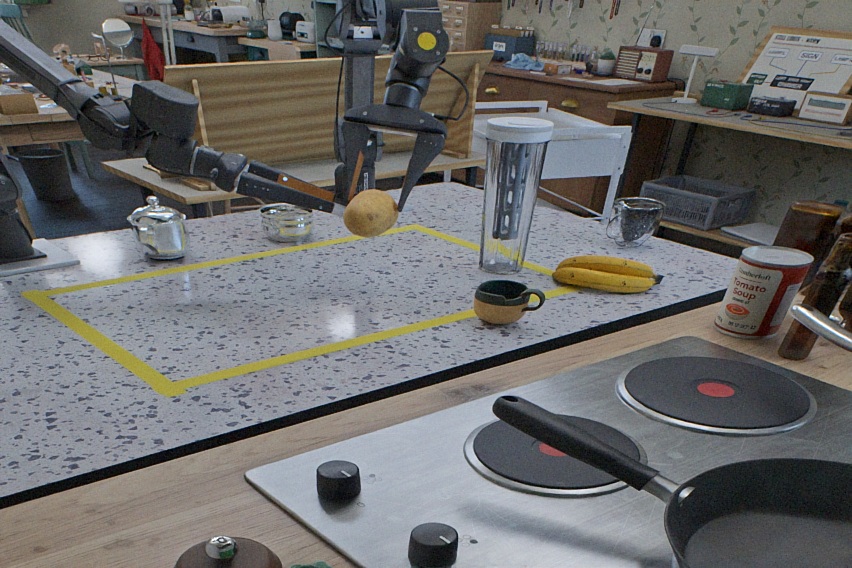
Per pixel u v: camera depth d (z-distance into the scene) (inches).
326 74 74.53
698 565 21.54
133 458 31.35
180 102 37.95
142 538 23.03
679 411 29.17
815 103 113.66
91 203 166.94
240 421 33.98
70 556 22.28
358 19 47.83
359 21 47.93
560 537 23.18
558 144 97.11
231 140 77.06
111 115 39.31
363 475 25.67
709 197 130.30
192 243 53.81
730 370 32.16
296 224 53.28
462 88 85.32
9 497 29.21
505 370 32.81
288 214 55.65
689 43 133.19
